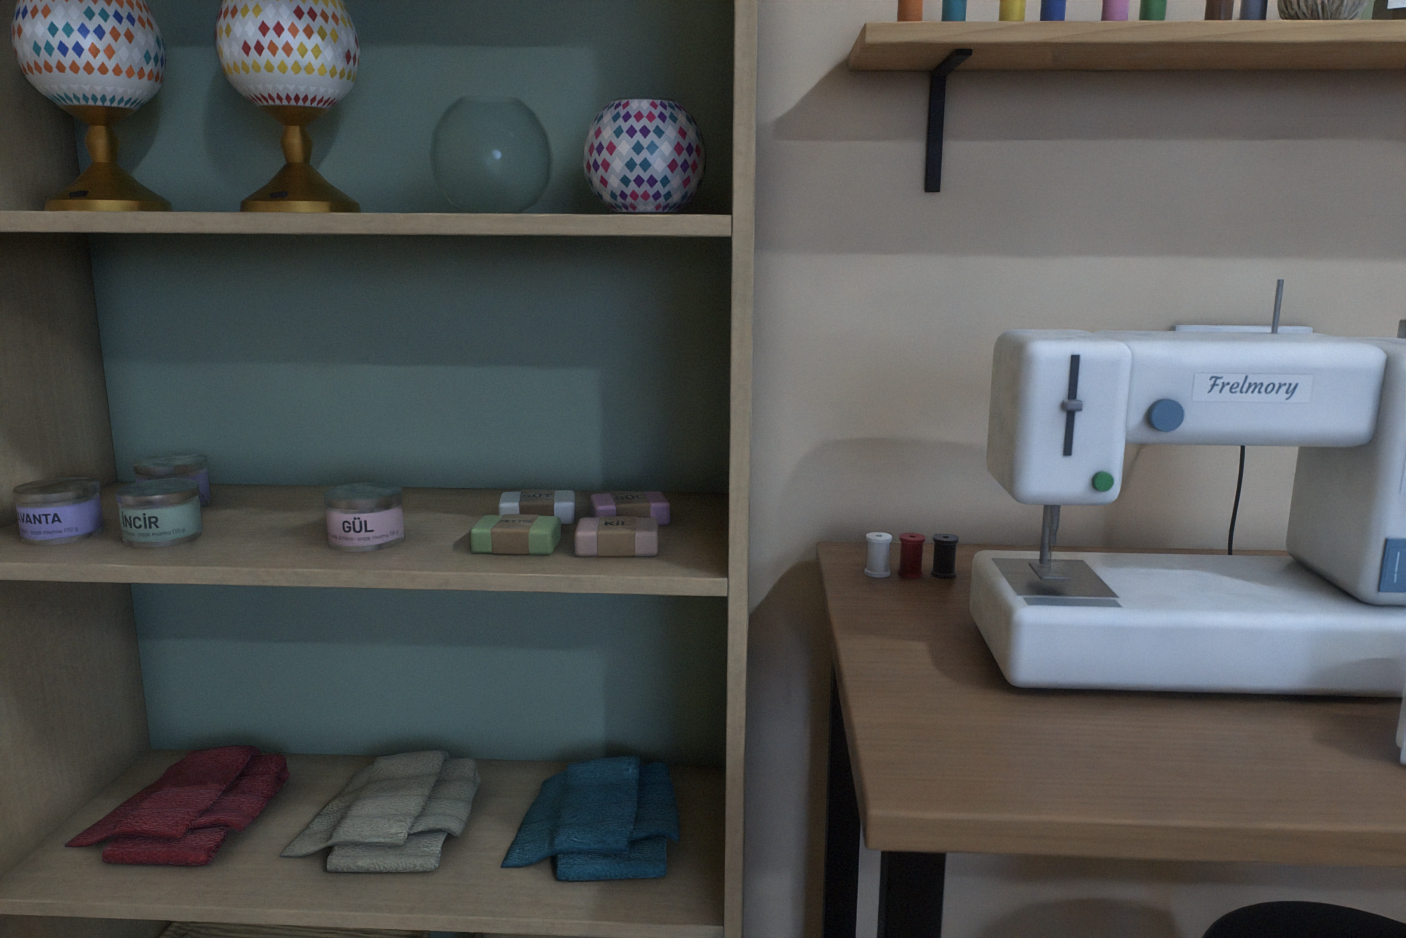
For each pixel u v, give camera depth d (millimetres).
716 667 1294
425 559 987
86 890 1069
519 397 1230
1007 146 1167
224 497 1206
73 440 1196
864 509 1268
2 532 1065
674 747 1321
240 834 1168
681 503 1192
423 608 1296
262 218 888
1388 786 709
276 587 1299
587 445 1239
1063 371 809
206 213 890
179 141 1184
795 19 1148
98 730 1250
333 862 1095
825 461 1257
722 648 1288
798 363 1233
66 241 1178
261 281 1215
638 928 1024
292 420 1250
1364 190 1159
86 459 1219
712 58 1135
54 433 1163
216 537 1052
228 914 1044
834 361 1230
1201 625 818
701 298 1194
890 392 1235
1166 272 1189
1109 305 1200
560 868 1083
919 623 996
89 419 1224
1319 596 859
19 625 1113
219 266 1213
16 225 900
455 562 979
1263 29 963
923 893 720
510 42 1142
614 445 1237
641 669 1300
